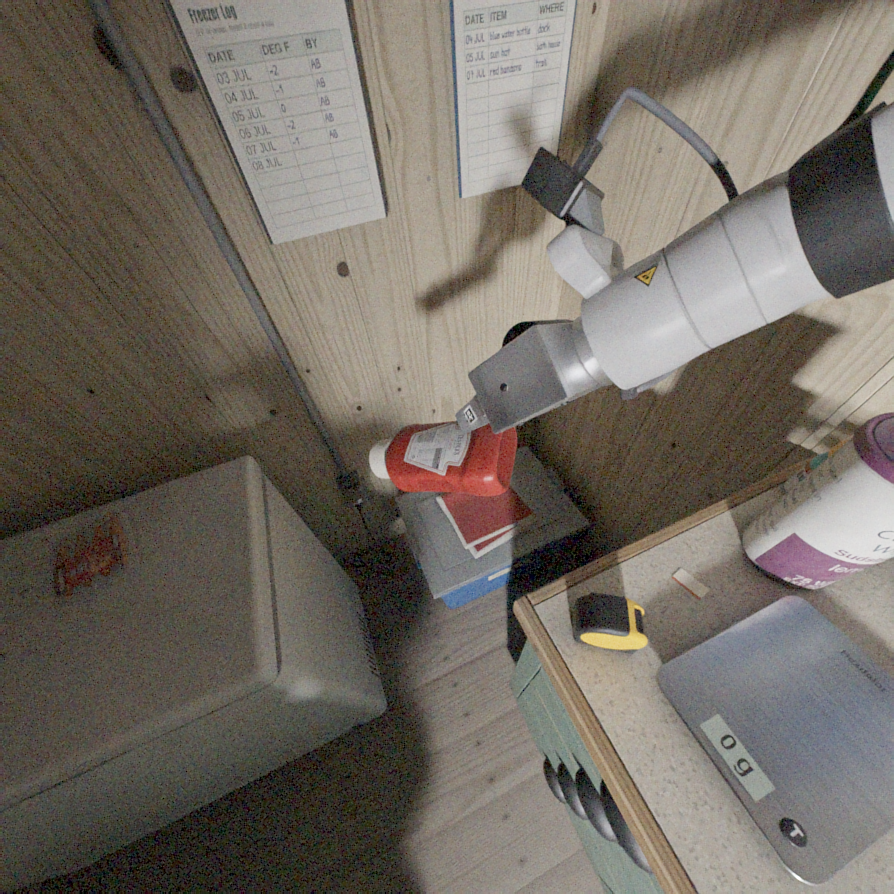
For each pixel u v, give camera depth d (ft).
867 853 0.955
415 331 2.900
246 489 2.294
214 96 1.557
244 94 1.586
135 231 1.845
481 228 2.525
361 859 3.080
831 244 0.481
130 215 1.797
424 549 3.700
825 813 0.970
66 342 2.058
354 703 2.806
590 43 2.033
